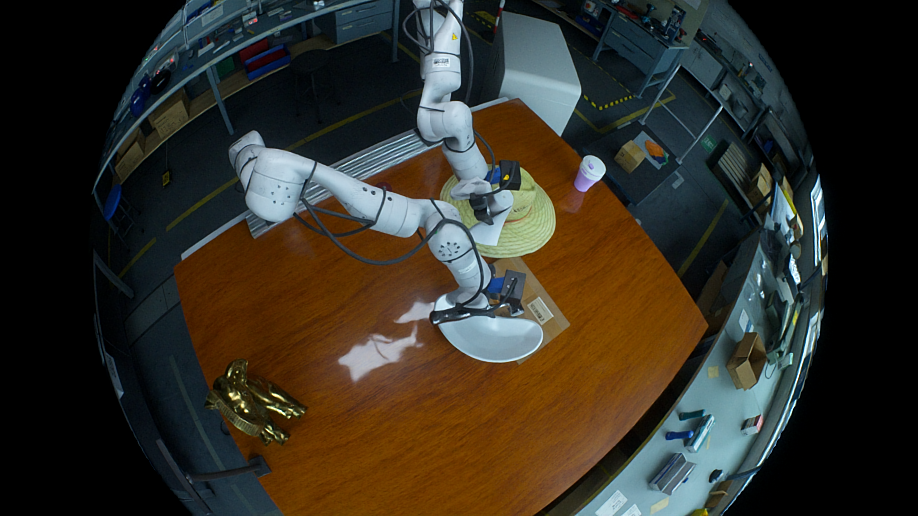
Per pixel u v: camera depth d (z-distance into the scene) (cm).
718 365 100.1
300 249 102.1
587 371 97.2
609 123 269.2
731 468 78.4
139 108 117.0
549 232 115.4
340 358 90.2
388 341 94.3
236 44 153.4
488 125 134.9
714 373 98.4
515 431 87.4
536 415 90.0
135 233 167.4
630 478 80.3
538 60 148.3
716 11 252.8
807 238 158.6
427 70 59.8
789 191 220.0
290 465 73.9
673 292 113.3
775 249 131.8
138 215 173.8
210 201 188.7
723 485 71.2
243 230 101.9
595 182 129.8
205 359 81.7
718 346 103.7
